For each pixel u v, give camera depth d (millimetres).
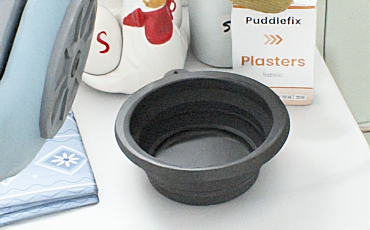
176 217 777
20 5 312
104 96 908
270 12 794
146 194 800
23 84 313
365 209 773
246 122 834
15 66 309
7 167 325
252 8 804
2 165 318
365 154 824
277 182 803
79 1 335
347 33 1115
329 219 766
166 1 876
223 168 733
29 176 807
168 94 836
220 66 930
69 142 846
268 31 835
